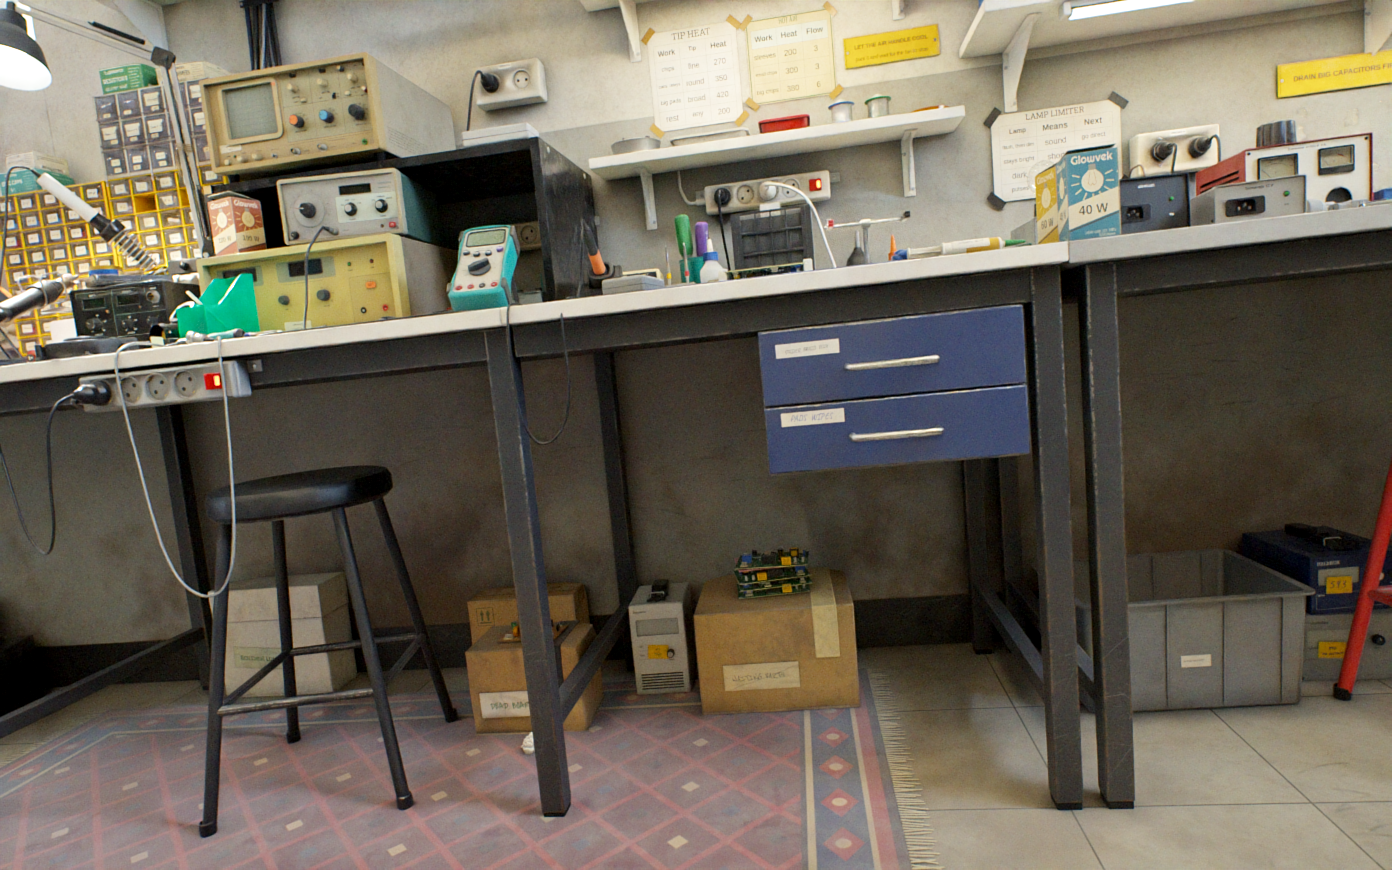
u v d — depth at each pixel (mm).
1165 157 1603
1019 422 1109
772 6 1730
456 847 1236
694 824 1231
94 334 1512
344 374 1251
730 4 1741
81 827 1414
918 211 1739
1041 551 1148
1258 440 1701
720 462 1864
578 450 1907
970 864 1081
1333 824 1086
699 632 1578
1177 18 1582
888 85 1717
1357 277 1639
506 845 1227
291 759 1593
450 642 2012
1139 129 1661
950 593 1828
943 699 1569
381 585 2019
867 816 1205
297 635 1924
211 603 1944
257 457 2024
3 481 2133
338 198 1486
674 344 1656
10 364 1395
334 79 1504
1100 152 1045
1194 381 1705
